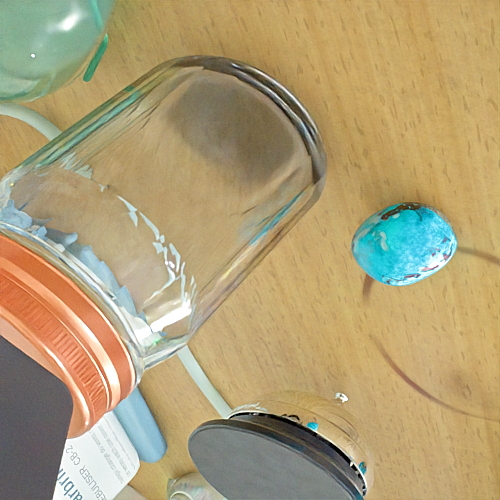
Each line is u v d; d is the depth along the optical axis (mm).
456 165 302
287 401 395
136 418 530
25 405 97
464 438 404
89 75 357
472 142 292
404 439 431
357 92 304
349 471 378
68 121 400
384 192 329
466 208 313
